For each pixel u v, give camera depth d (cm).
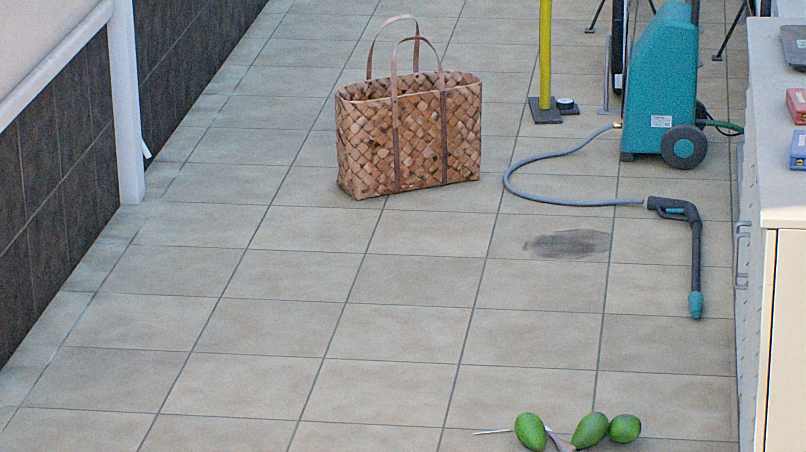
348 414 464.0
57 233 528.6
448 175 596.9
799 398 369.6
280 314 515.7
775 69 436.0
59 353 496.4
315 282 534.2
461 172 598.5
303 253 552.6
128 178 585.3
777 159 384.4
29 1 501.1
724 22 751.2
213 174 610.7
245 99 676.5
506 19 759.4
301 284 533.1
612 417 460.5
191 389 477.1
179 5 648.1
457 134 592.4
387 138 583.3
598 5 775.1
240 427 458.9
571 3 778.2
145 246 559.0
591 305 517.8
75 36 530.4
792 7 563.0
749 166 440.0
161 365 489.3
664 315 511.4
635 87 603.6
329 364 488.3
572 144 630.4
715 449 445.7
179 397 473.3
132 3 592.4
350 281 534.4
